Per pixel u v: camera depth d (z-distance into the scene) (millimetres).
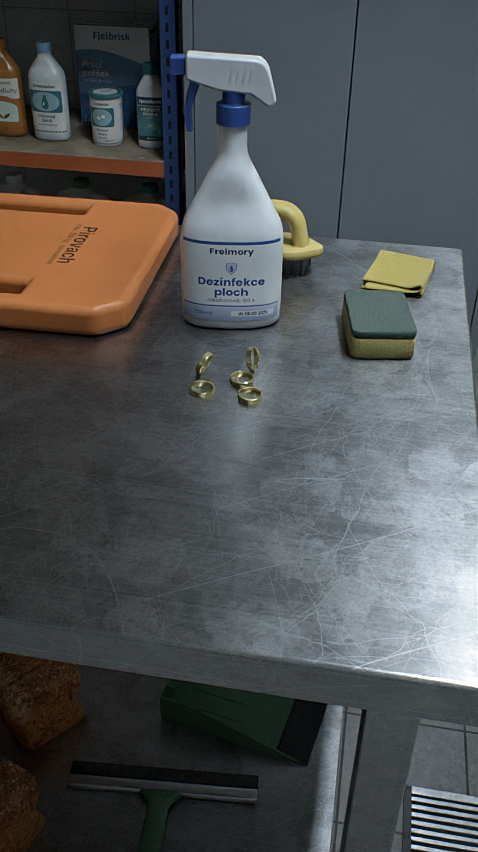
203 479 693
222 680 567
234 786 1107
